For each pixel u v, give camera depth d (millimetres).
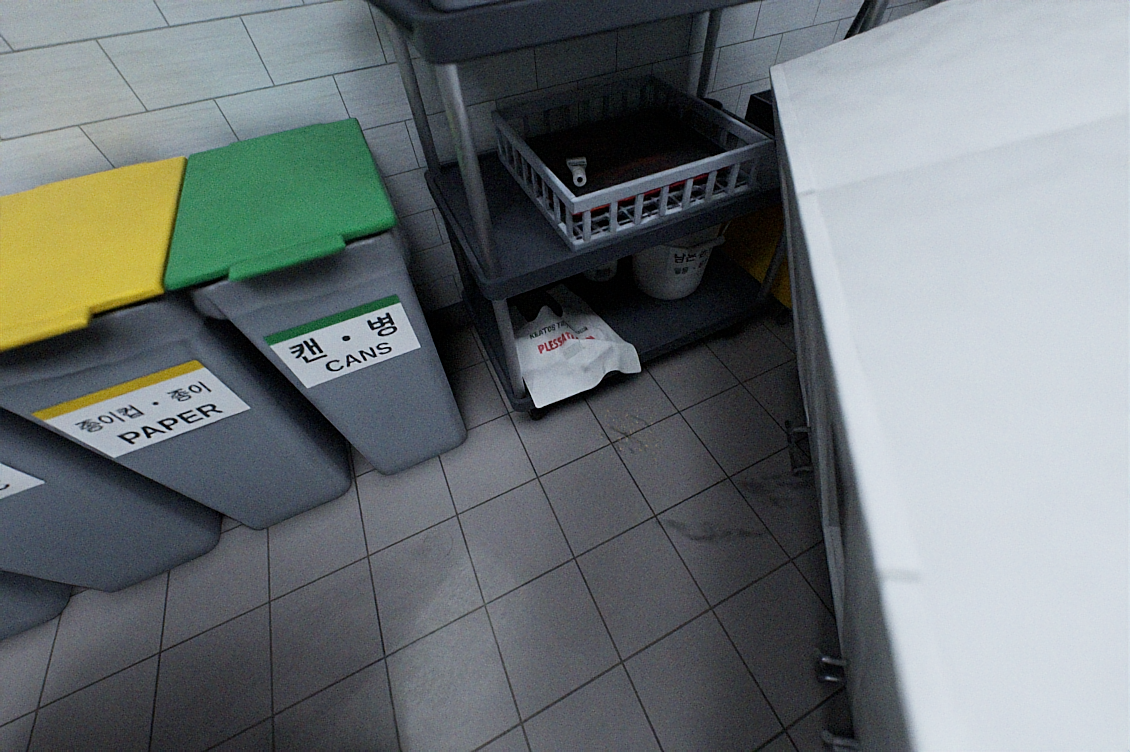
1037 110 404
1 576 807
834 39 1224
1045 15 490
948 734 192
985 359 285
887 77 543
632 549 926
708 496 990
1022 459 244
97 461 734
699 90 1078
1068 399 252
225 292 580
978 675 200
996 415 262
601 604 863
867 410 294
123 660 841
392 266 664
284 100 796
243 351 721
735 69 1154
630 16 516
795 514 956
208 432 729
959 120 439
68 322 494
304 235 577
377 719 767
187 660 836
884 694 278
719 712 752
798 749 718
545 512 984
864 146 476
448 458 1080
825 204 443
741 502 978
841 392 310
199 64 717
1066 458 236
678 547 924
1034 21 491
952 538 235
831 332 344
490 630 844
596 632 834
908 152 441
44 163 718
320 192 646
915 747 196
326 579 916
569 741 737
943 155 418
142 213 632
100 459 741
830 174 470
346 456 1079
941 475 255
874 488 263
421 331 783
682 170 729
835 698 756
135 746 759
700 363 1230
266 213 616
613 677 789
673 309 1143
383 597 890
